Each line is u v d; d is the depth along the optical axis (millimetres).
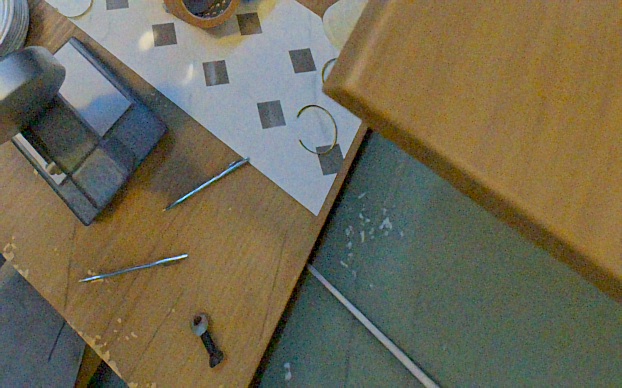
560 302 188
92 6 455
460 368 208
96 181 261
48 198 369
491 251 234
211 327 333
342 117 414
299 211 375
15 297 670
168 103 414
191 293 343
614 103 107
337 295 314
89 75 388
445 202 287
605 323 170
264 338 332
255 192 381
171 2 394
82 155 268
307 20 461
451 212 277
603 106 107
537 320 192
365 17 127
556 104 106
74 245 354
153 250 355
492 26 116
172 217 368
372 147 419
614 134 104
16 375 531
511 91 107
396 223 317
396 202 332
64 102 287
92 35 439
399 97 105
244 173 388
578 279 188
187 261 353
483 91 107
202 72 427
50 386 556
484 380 195
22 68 215
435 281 253
